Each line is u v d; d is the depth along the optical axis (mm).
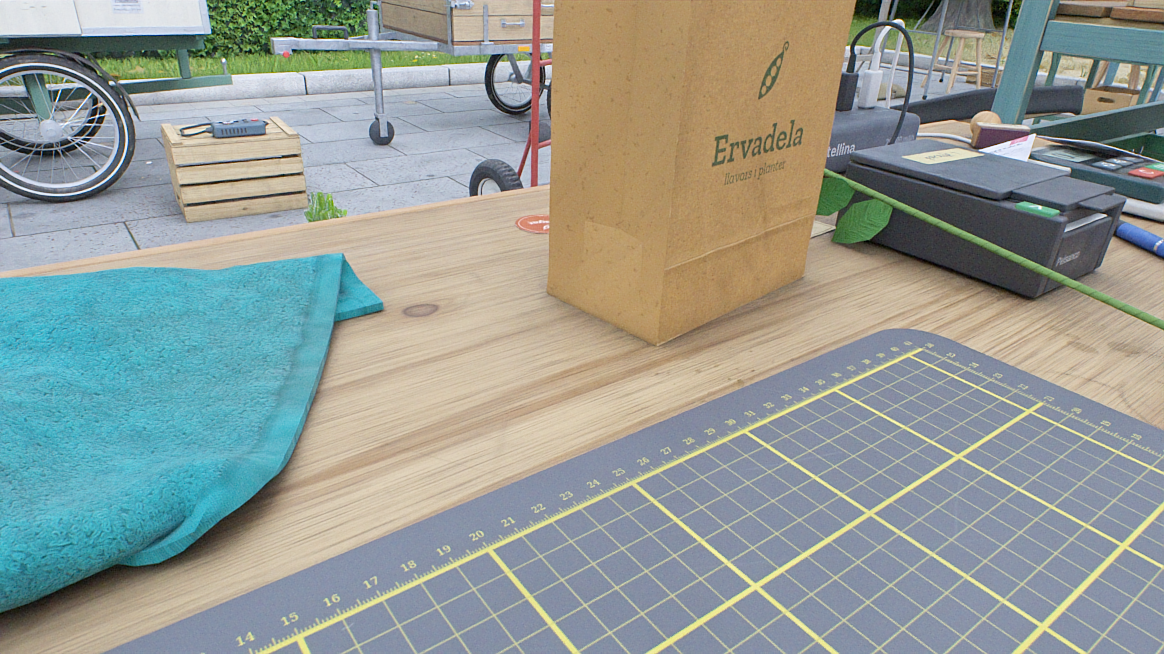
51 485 195
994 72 6122
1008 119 913
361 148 3496
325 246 395
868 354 307
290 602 179
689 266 310
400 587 185
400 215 445
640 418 264
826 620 182
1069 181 400
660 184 289
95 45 2556
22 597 171
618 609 182
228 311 299
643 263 312
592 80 303
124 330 270
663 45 272
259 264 328
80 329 263
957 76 6906
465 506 213
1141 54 794
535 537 203
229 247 387
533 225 440
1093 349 330
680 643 174
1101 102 3874
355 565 191
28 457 203
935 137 728
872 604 187
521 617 178
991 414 270
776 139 325
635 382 286
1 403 217
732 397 272
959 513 220
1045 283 373
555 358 300
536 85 2331
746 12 276
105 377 251
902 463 241
